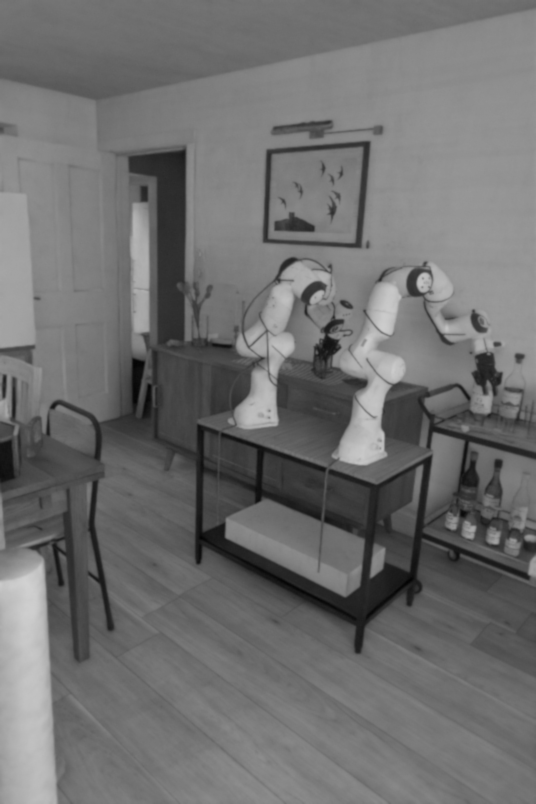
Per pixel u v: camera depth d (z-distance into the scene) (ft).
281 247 10.836
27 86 12.643
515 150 7.853
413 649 7.176
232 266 11.766
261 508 8.882
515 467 8.592
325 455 7.072
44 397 13.670
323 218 10.079
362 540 8.071
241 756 5.582
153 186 20.500
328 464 6.814
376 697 6.388
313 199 10.150
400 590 7.630
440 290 7.087
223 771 5.416
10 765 2.354
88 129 13.865
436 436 9.368
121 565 8.678
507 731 6.021
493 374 7.653
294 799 5.178
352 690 6.472
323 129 9.247
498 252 8.230
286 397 9.412
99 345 14.589
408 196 8.988
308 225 10.316
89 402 14.640
